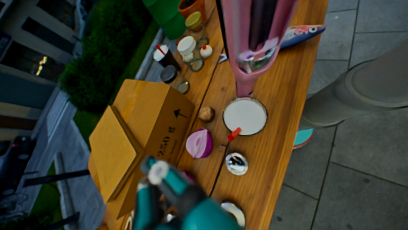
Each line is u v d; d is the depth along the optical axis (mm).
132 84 267
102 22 1732
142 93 231
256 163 208
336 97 258
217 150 249
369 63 199
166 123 217
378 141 587
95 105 2023
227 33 82
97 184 217
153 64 1997
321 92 310
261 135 217
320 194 639
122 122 221
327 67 797
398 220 482
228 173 225
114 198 176
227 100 273
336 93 252
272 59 105
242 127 156
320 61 828
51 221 1886
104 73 1992
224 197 216
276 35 83
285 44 221
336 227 571
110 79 2061
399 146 545
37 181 1238
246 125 155
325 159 671
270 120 217
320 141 705
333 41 823
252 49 88
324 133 707
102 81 1953
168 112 214
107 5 1715
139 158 170
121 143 192
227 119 170
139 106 221
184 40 283
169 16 1544
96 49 1803
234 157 176
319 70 815
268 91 234
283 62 237
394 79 161
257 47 87
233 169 173
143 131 195
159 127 202
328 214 599
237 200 204
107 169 190
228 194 214
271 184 188
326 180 643
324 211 610
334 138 679
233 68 114
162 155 230
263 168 200
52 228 1470
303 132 651
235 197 207
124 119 233
